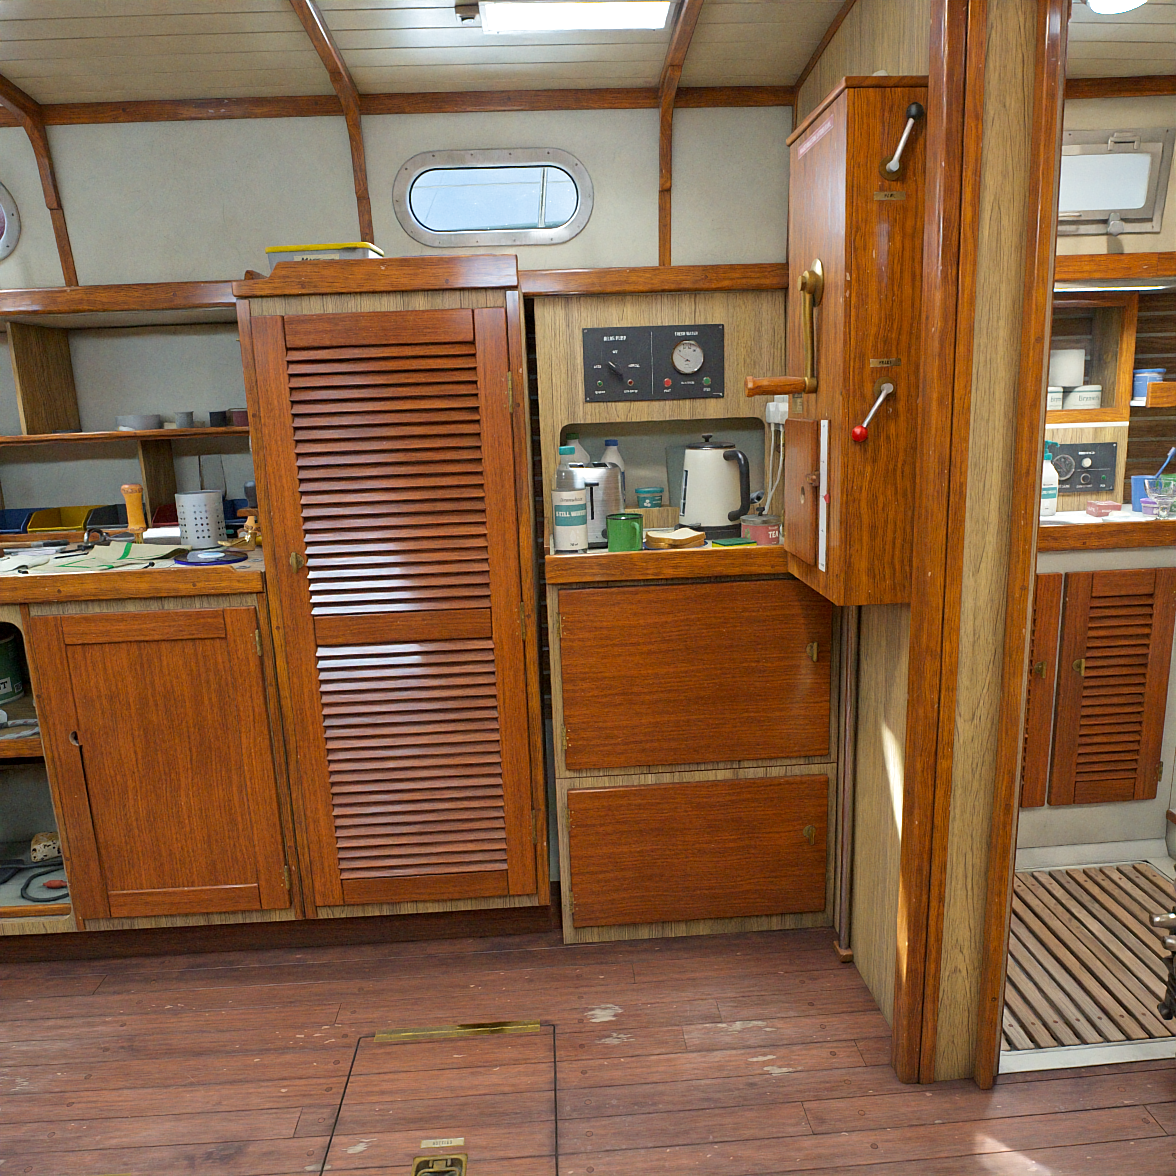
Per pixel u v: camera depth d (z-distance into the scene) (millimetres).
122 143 1965
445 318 1681
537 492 2674
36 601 1744
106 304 2059
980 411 1308
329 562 1765
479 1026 1728
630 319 2161
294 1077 1609
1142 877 2150
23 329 2203
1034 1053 1597
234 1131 1490
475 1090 1566
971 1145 1408
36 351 2257
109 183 1992
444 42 1746
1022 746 1423
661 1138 1449
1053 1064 1565
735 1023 1712
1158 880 2133
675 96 1988
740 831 1933
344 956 1966
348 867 1899
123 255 2047
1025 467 1298
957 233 1253
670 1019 1730
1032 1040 1658
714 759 1895
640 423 2414
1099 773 2190
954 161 1232
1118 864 2215
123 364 2436
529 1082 1581
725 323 2175
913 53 1378
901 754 1571
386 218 2055
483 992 1830
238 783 1853
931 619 1368
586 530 1866
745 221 2105
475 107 1970
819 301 1494
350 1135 1475
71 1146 1465
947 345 1284
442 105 1965
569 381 2183
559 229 2083
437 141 2004
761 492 2313
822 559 1553
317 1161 1425
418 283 1664
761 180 2075
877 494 1447
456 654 1824
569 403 2193
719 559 1793
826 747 1904
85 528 2337
